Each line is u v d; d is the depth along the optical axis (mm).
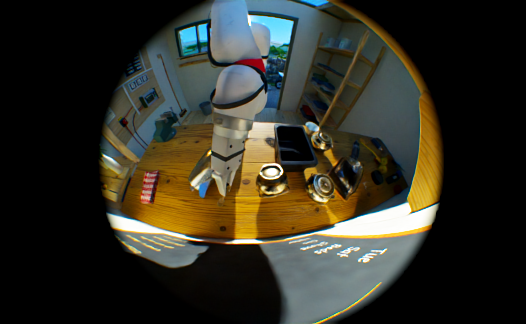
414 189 88
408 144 518
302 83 1884
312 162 367
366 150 645
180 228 256
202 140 487
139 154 843
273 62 3229
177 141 462
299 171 447
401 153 599
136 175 303
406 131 525
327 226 338
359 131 1136
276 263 91
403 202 181
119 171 258
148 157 374
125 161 316
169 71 1078
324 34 1003
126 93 440
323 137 484
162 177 339
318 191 322
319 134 499
